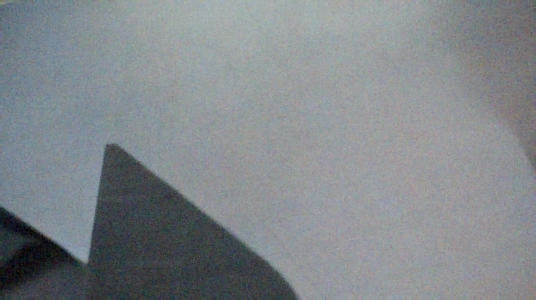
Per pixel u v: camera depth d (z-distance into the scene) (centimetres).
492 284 26.0
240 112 27.0
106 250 10.0
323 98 26.9
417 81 26.8
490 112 26.5
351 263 26.3
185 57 27.3
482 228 26.2
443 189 26.4
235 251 9.9
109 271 9.5
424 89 26.7
